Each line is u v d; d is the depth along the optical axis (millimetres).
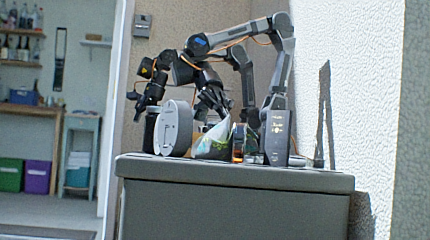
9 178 5758
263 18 1756
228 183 1270
